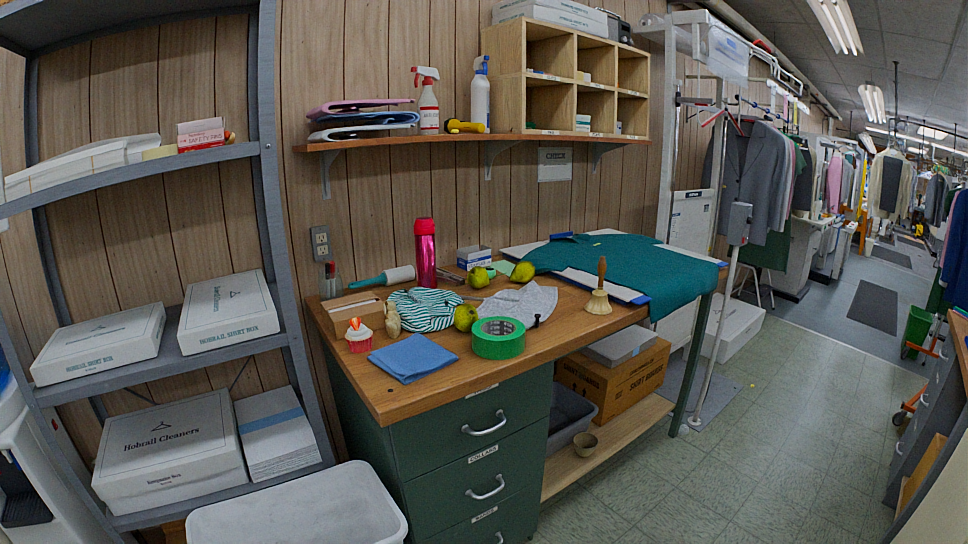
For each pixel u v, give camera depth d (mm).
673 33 1535
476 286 1294
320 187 1192
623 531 1368
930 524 511
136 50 702
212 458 830
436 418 870
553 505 1523
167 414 940
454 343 989
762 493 1428
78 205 723
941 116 2700
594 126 1611
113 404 902
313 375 1353
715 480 1557
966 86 1488
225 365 1143
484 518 1100
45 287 690
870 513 1121
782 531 1207
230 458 862
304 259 1227
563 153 1744
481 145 1495
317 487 882
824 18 1679
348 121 1178
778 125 3430
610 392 1651
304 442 1008
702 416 1990
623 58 1649
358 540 984
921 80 1992
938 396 941
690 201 1996
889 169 2794
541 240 1819
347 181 1241
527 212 1724
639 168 2106
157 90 789
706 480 1566
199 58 835
